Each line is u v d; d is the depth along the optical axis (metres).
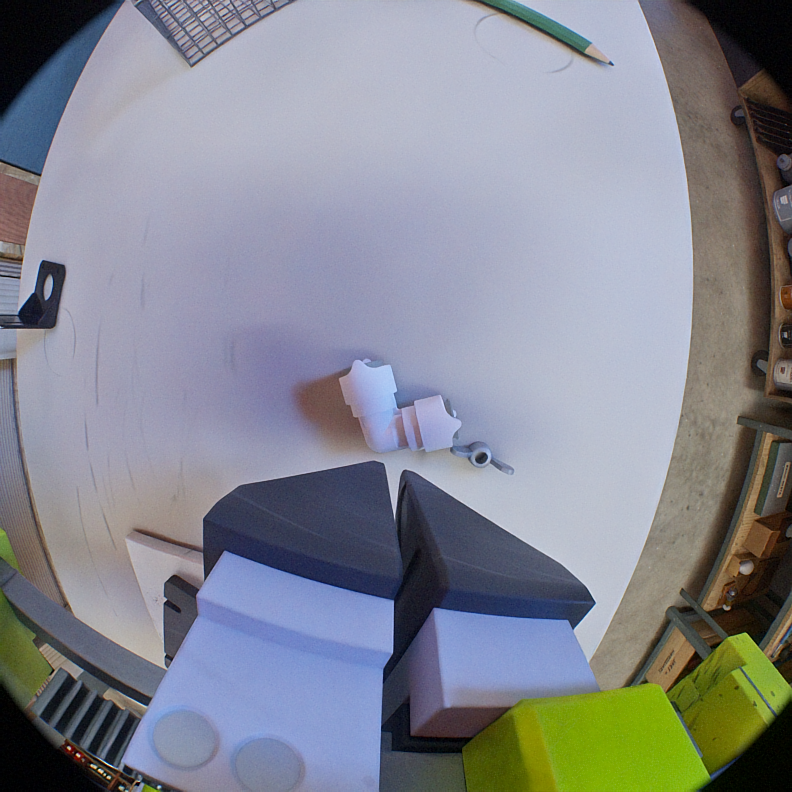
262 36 0.132
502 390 0.158
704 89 0.639
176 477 0.178
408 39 0.130
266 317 0.160
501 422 0.160
